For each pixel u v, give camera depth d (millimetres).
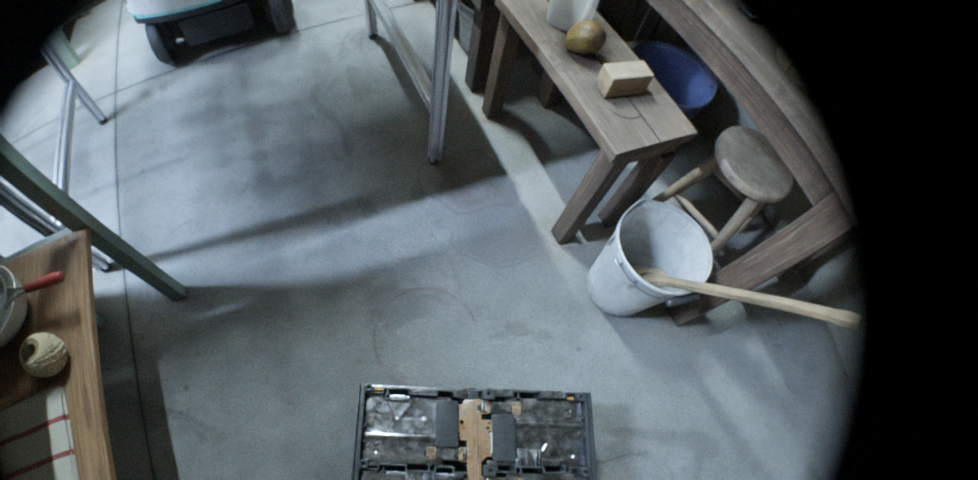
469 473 816
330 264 1120
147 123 1303
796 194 1045
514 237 1148
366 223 1163
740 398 993
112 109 1333
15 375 612
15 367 617
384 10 1178
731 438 960
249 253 1131
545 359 1032
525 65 1380
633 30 1297
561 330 1057
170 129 1290
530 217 1169
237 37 1442
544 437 839
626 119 789
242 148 1256
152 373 1018
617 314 1052
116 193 1207
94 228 730
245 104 1320
